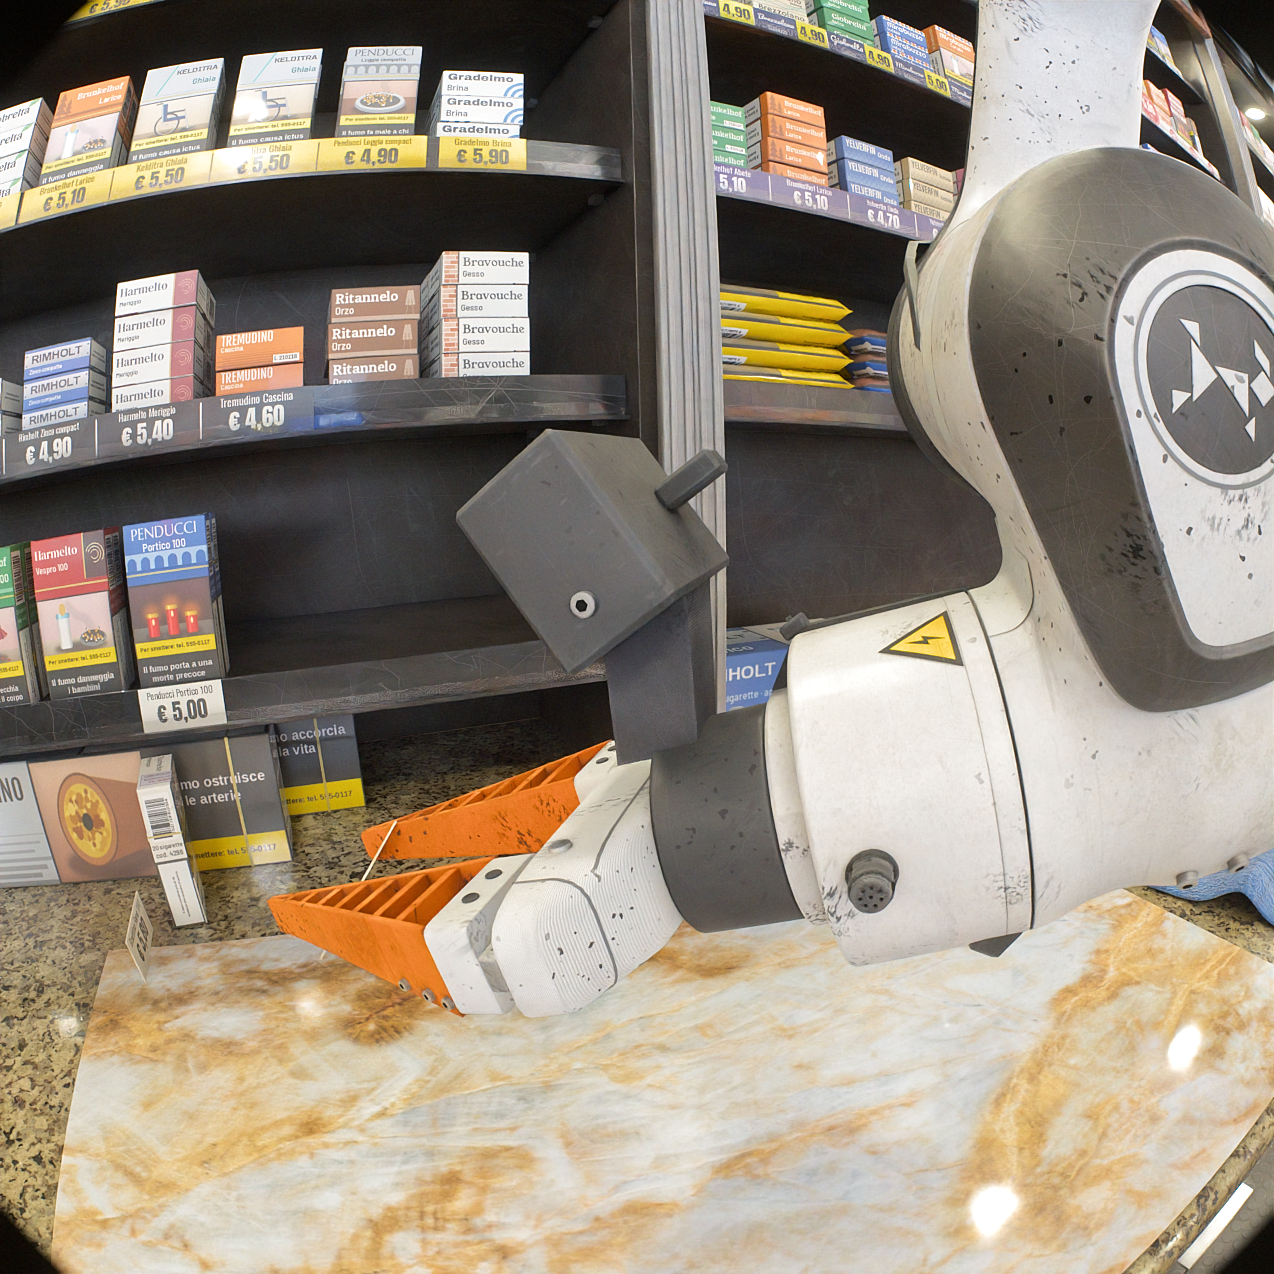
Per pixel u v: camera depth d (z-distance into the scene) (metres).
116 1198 0.170
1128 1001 0.280
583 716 0.626
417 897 0.197
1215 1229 0.451
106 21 0.266
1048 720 0.142
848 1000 0.321
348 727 0.530
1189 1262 0.425
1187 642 0.109
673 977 0.348
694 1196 0.215
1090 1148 0.202
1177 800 0.131
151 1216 0.168
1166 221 0.090
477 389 0.438
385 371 0.420
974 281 0.117
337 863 0.460
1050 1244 0.164
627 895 0.169
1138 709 0.129
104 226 0.346
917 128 0.611
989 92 0.179
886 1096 0.256
